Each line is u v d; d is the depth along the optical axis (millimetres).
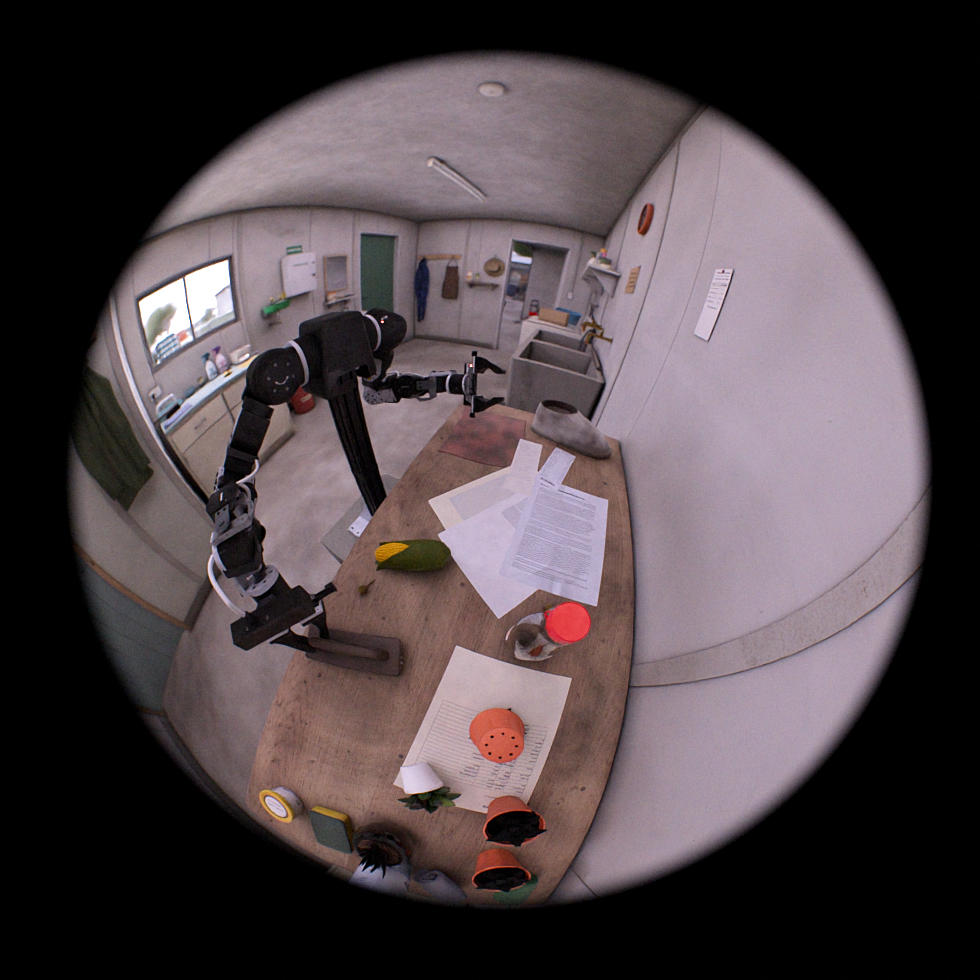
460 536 492
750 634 139
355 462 608
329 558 1179
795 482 141
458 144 479
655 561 421
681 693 191
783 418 164
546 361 1716
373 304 2802
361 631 326
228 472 255
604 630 382
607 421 1067
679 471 423
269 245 820
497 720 222
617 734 233
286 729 147
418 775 148
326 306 1975
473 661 328
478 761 201
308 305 1725
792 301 100
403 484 566
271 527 1199
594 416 1364
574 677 318
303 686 222
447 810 120
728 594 207
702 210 216
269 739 113
